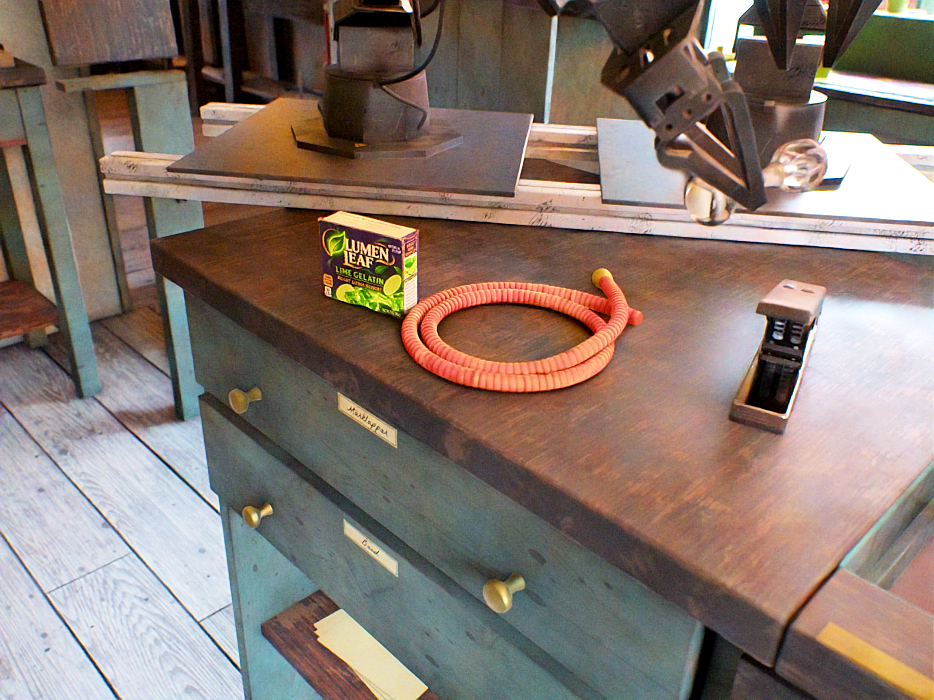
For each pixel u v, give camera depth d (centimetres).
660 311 72.7
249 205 367.4
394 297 68.6
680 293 76.4
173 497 187.7
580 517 49.6
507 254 83.4
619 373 62.7
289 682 119.6
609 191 87.9
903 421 58.1
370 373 61.5
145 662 147.2
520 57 236.5
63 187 241.9
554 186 91.1
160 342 252.2
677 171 95.7
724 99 42.8
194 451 203.4
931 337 70.1
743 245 88.2
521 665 61.1
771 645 42.2
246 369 79.0
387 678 103.0
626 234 89.9
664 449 54.0
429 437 58.4
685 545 45.8
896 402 60.4
